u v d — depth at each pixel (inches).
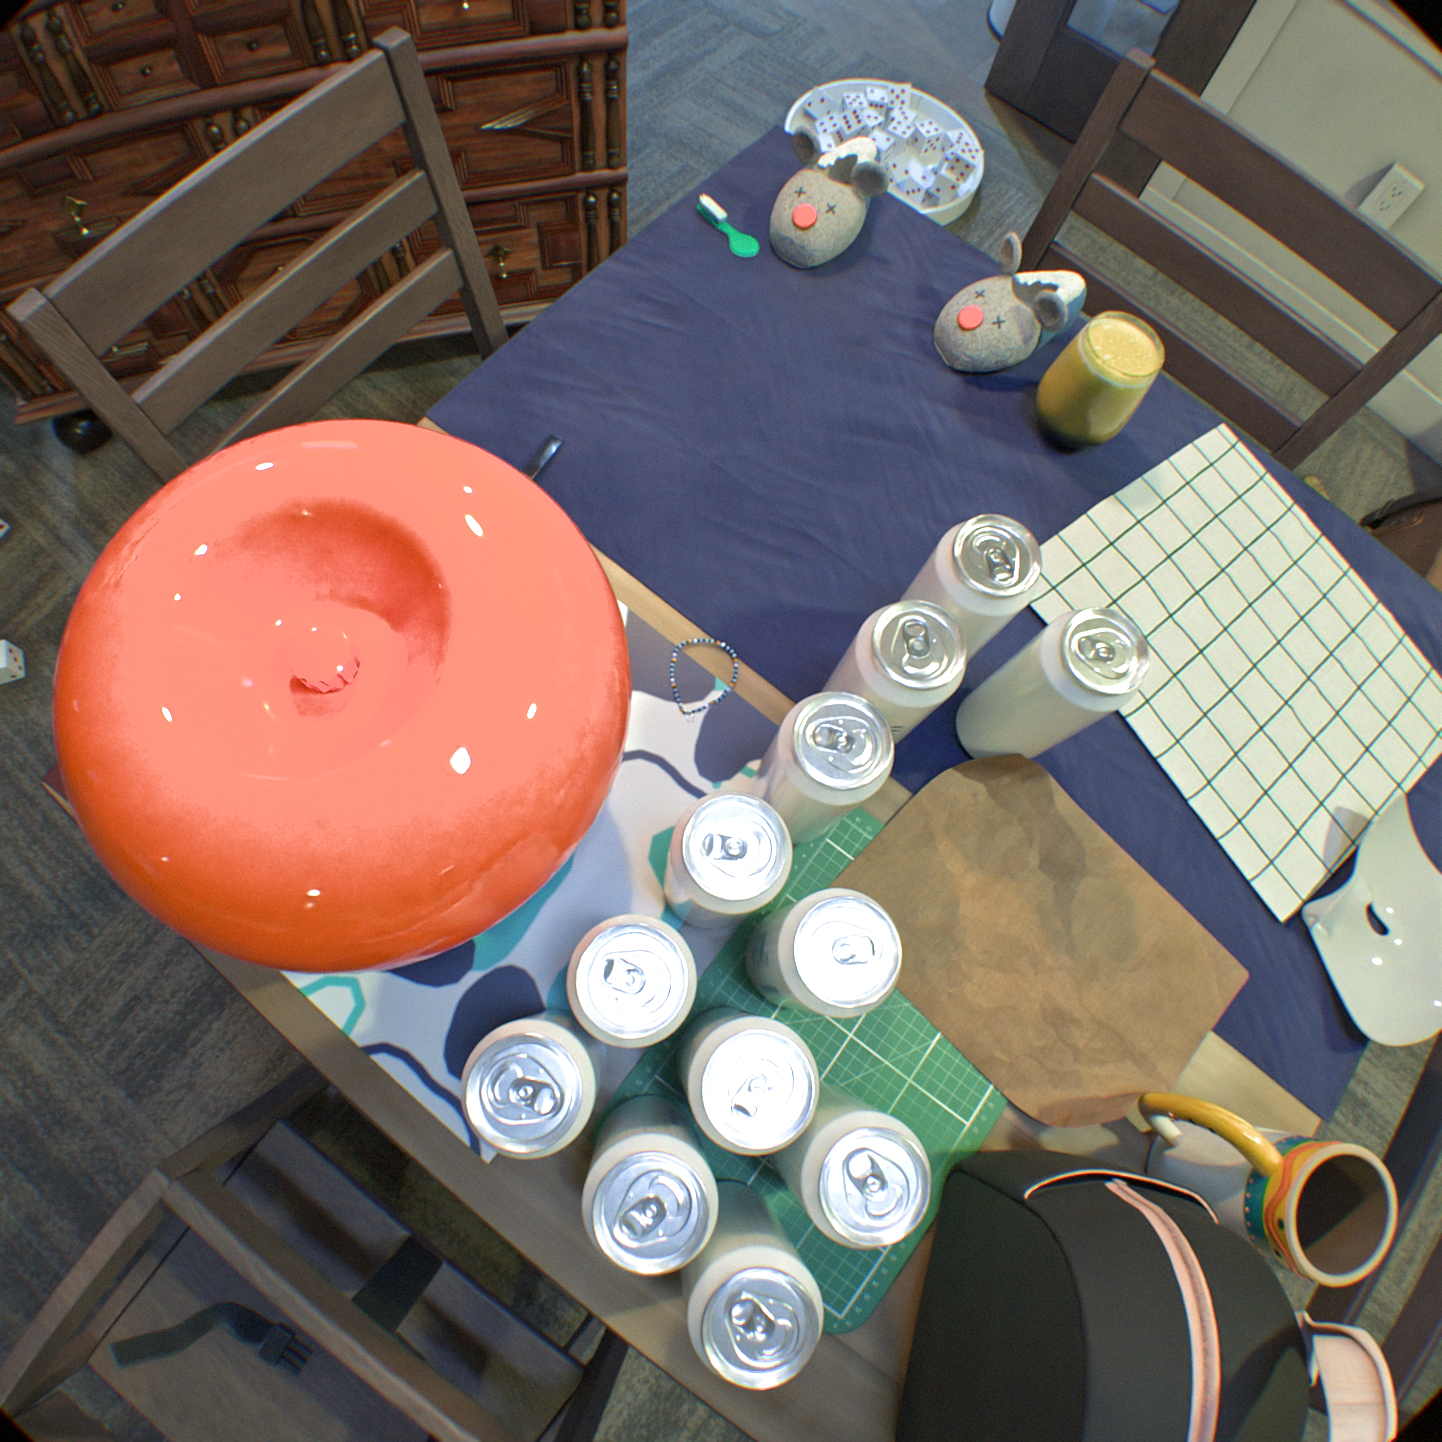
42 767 51.23
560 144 46.14
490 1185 20.72
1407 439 68.80
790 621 25.91
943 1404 17.15
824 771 17.87
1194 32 55.53
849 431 28.14
